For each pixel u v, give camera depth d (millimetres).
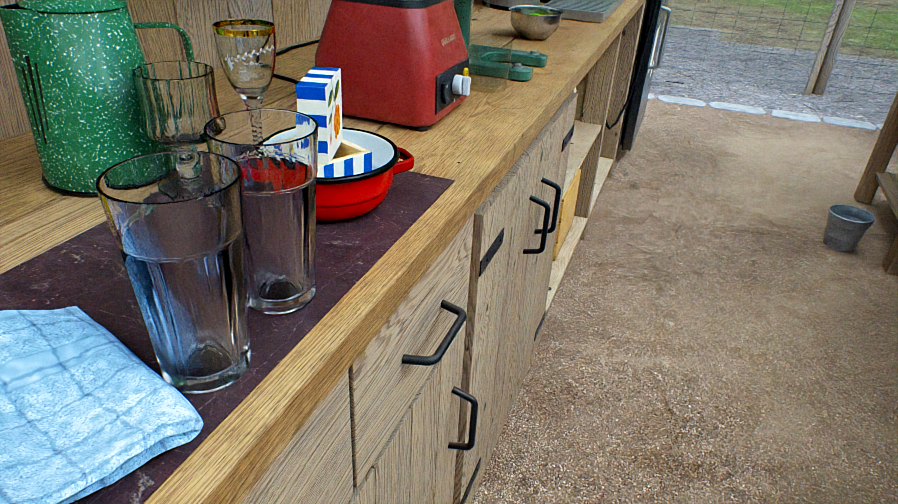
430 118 956
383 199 715
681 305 2225
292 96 1090
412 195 769
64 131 695
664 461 1611
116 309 544
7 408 406
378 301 579
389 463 751
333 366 518
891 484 1588
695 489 1541
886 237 2756
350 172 696
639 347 2008
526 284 1395
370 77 946
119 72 694
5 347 432
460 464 1177
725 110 4276
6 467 362
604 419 1727
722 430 1715
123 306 548
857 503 1533
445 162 869
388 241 668
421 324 749
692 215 2854
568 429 1689
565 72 1325
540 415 1728
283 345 513
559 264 2230
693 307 2218
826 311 2238
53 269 592
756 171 3349
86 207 704
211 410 448
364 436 652
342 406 581
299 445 516
